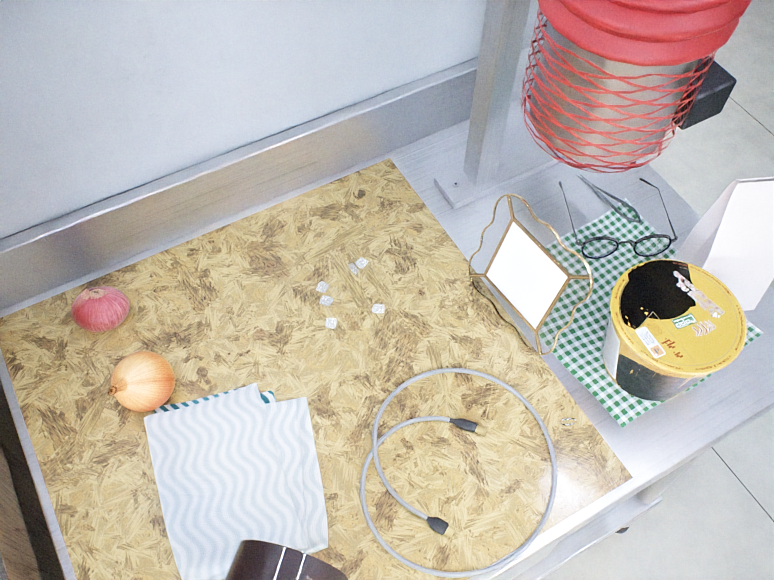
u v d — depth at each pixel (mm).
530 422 877
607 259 1010
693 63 662
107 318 894
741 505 1643
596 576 1556
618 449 864
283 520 801
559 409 887
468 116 1143
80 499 819
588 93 675
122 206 922
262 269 989
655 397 883
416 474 841
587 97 665
